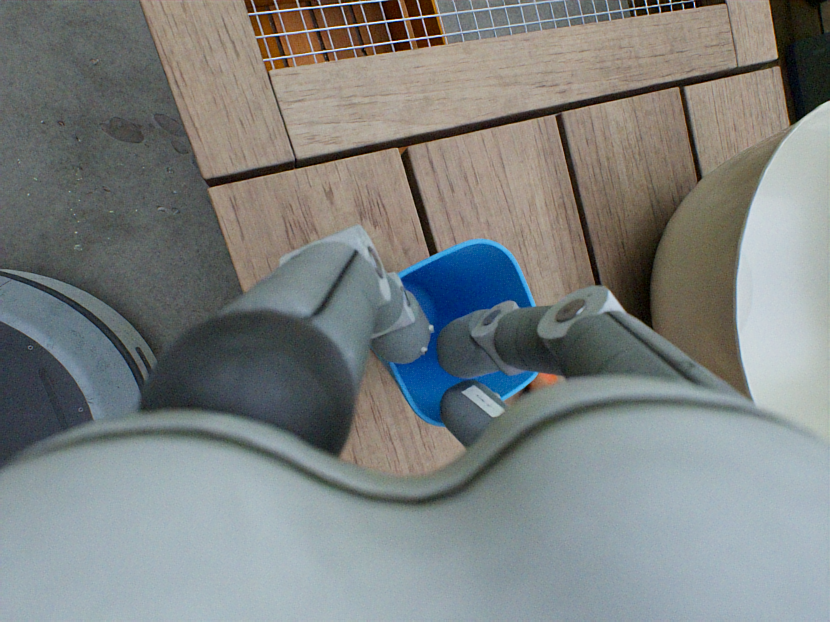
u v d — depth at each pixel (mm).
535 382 262
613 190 297
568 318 87
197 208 943
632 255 304
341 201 238
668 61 307
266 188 225
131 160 900
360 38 805
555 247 284
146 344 867
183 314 943
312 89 231
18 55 833
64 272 871
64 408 665
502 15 1157
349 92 237
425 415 153
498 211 269
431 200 255
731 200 216
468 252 172
